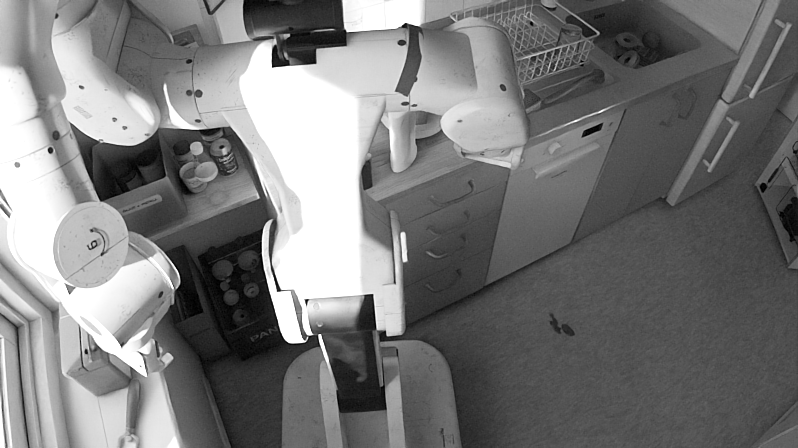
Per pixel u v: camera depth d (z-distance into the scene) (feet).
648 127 5.568
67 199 1.242
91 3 1.475
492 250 5.912
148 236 4.566
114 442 2.607
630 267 7.083
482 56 2.010
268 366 6.302
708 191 7.940
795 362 6.020
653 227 7.509
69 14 1.414
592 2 6.037
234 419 5.876
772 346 6.197
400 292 2.737
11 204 1.204
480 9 5.241
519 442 5.662
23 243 1.298
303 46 1.851
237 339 6.503
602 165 5.743
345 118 1.973
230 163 4.857
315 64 1.850
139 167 4.640
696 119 6.086
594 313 6.658
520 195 5.278
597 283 6.940
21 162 1.129
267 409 5.958
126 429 2.609
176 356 5.194
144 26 1.821
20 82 1.049
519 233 5.923
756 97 6.214
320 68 1.852
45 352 2.796
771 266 6.996
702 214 7.645
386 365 4.006
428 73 1.885
